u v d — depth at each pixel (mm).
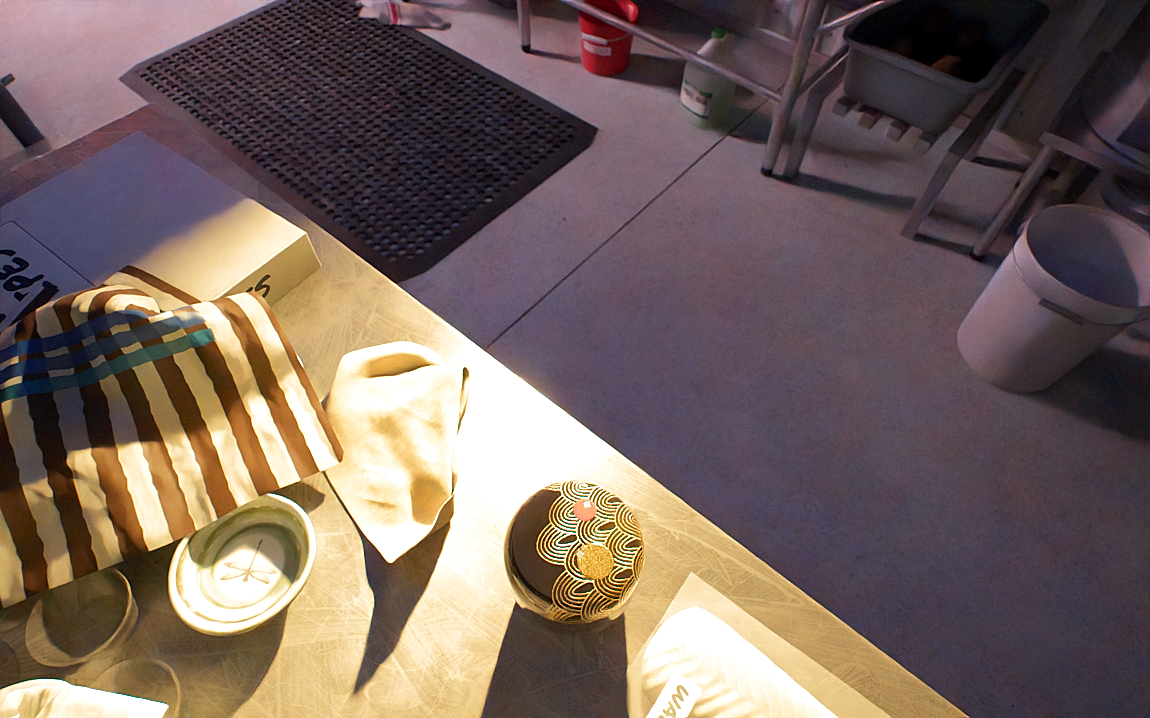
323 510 495
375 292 615
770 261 1883
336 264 633
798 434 1570
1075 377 1677
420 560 475
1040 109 2064
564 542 395
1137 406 1632
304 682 429
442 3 2639
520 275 1836
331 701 423
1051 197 2058
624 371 1662
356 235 1902
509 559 393
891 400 1629
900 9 1912
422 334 589
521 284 1818
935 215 2002
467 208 1968
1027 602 1360
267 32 2480
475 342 1704
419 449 508
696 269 1861
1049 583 1382
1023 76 1903
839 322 1763
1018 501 1485
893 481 1506
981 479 1513
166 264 574
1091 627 1334
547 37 2514
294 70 2346
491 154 2114
